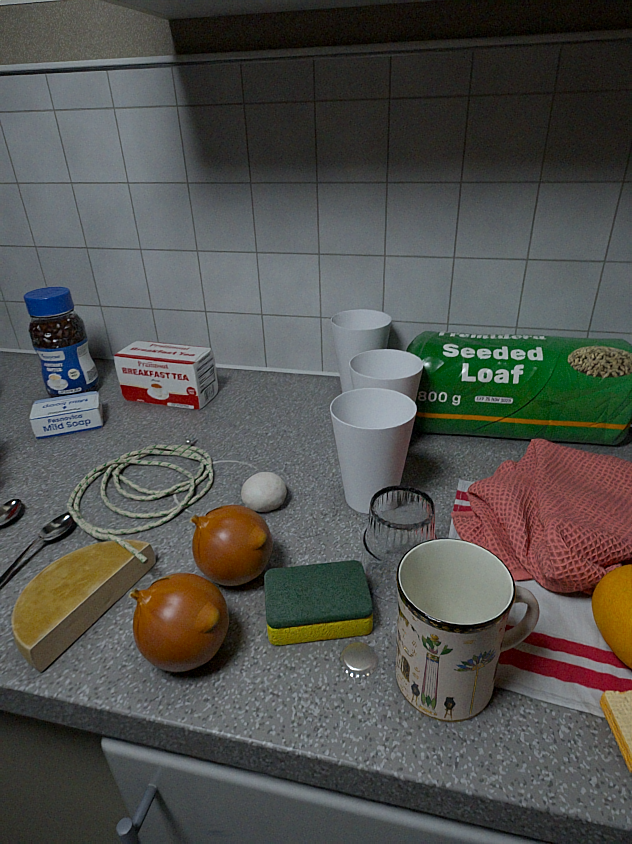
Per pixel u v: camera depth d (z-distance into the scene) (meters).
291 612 0.448
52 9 0.747
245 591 0.508
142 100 0.770
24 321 1.009
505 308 0.797
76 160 0.835
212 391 0.849
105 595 0.487
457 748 0.379
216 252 0.856
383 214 0.771
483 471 0.665
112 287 0.931
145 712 0.408
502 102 0.674
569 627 0.462
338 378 0.906
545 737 0.384
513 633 0.412
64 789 0.605
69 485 0.663
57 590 0.477
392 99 0.699
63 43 0.765
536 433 0.702
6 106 0.819
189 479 0.653
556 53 0.638
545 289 0.771
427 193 0.744
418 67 0.676
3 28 0.773
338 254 0.814
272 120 0.744
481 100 0.678
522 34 0.644
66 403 0.781
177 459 0.707
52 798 0.626
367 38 0.681
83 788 0.592
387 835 0.407
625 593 0.413
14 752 0.587
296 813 0.423
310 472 0.673
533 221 0.731
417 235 0.774
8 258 0.950
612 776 0.360
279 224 0.812
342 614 0.446
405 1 0.645
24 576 0.533
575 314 0.778
